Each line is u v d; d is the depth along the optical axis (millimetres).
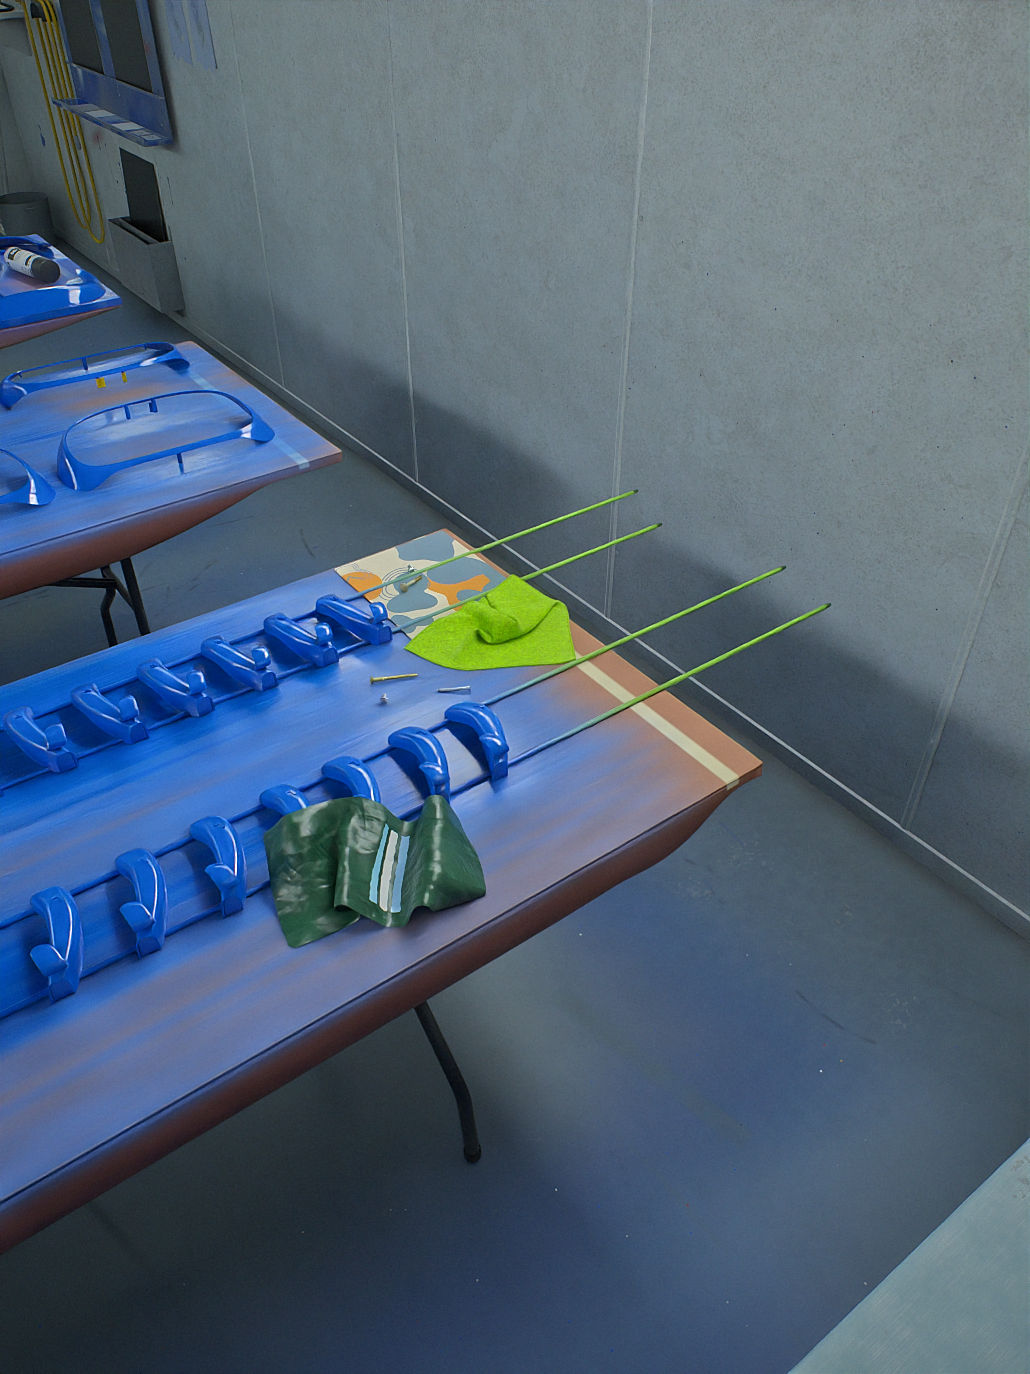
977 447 1830
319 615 1726
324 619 1717
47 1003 1143
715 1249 1667
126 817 1364
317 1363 1543
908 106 1704
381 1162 1780
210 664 1622
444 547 1887
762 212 2016
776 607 2390
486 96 2552
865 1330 751
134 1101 1053
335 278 3540
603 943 2137
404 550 1879
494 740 1388
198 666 1618
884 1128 1825
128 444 2230
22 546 1902
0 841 1331
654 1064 1923
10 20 5176
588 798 1389
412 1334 1573
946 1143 1803
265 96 3465
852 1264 1649
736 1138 1811
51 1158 1007
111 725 1464
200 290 4610
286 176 3554
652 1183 1750
